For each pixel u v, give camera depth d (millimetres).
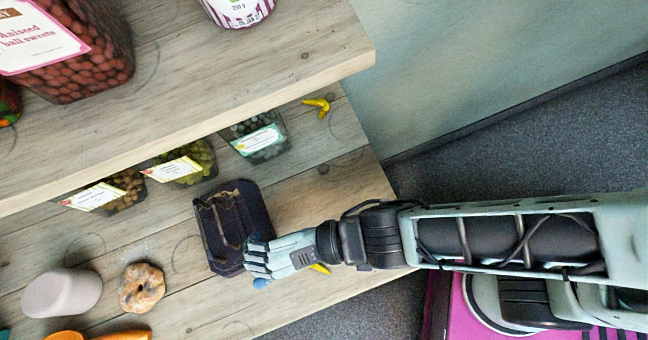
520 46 1104
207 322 642
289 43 405
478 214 369
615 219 287
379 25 787
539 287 596
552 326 576
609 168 1490
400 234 456
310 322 1456
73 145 401
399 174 1617
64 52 355
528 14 966
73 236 745
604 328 784
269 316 629
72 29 341
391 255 459
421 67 1000
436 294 1120
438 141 1568
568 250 321
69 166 391
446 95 1214
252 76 397
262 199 706
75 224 754
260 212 681
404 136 1399
